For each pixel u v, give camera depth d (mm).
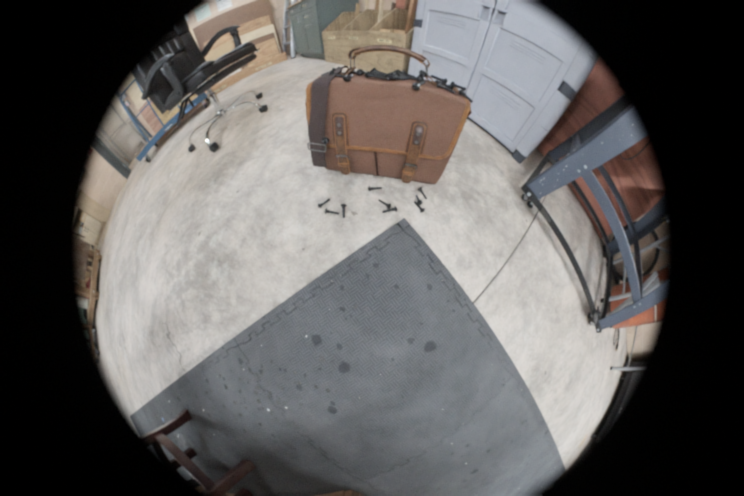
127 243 458
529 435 225
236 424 264
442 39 415
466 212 520
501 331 399
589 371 272
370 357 377
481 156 622
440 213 515
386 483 213
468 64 453
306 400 330
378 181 548
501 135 619
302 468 227
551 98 272
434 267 451
